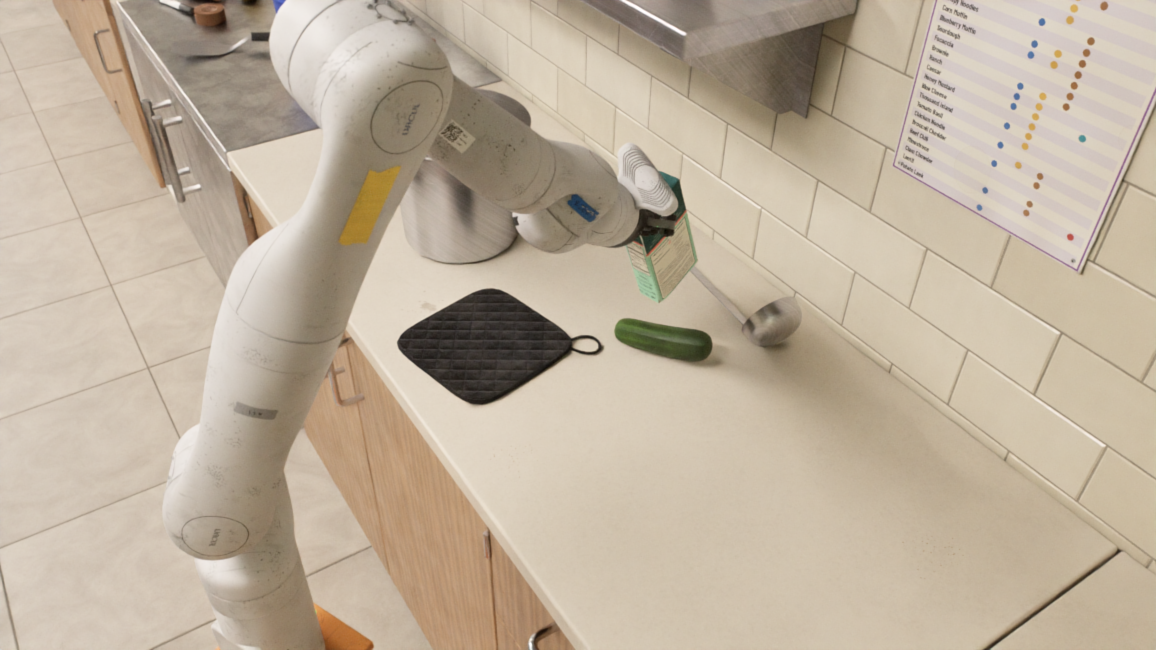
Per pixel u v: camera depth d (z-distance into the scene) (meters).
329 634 1.053
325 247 0.642
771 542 1.143
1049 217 1.070
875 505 1.189
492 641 1.464
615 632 1.045
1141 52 0.923
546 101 1.978
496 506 1.179
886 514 1.179
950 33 1.096
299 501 2.328
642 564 1.115
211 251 2.515
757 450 1.258
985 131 1.102
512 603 1.294
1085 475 1.155
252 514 0.798
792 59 1.304
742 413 1.311
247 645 0.934
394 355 1.392
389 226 1.652
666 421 1.297
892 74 1.194
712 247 1.618
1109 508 1.142
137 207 3.326
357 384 1.650
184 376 2.666
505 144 0.745
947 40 1.103
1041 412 1.178
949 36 1.099
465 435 1.271
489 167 0.747
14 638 2.031
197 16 2.297
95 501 2.319
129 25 2.358
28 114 3.839
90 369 2.681
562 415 1.303
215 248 2.429
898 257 1.292
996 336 1.197
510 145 0.748
